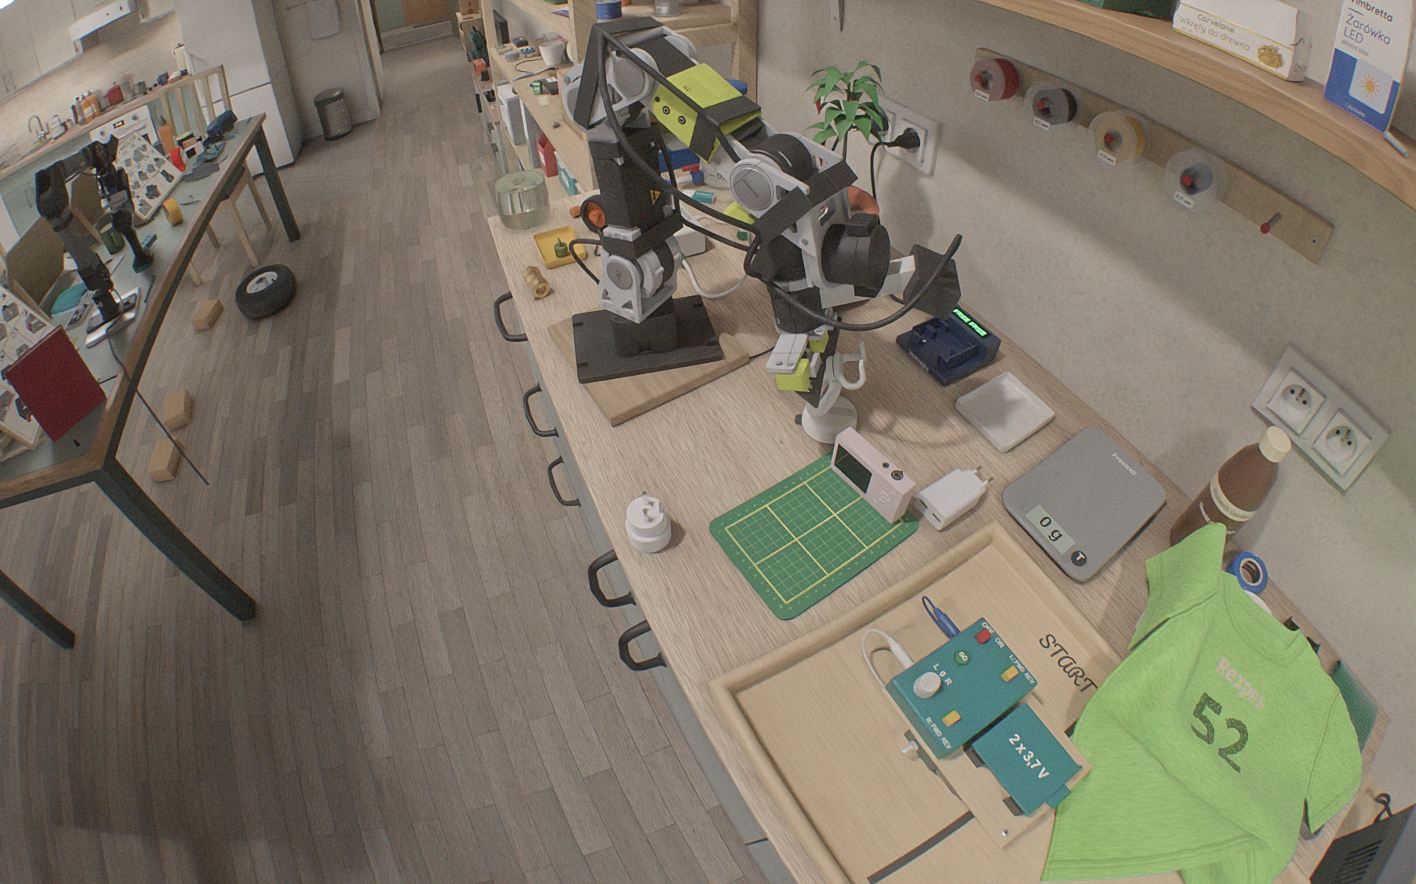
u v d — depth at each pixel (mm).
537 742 1045
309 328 2222
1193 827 224
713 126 491
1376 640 262
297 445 1712
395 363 2057
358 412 1852
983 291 814
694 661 456
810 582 514
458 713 1081
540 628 1285
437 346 2136
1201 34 323
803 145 525
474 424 1829
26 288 1038
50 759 528
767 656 431
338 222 2970
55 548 1142
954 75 742
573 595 1365
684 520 578
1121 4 383
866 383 727
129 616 1059
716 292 885
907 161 873
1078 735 339
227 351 2090
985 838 293
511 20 4081
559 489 1635
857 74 929
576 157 1390
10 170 2307
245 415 1803
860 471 574
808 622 483
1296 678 304
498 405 1898
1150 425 585
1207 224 468
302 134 4035
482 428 1816
